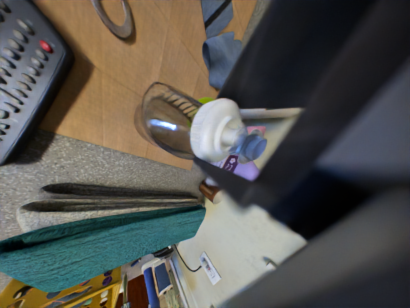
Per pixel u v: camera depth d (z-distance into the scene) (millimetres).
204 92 204
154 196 239
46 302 177
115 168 195
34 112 106
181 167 279
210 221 425
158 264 506
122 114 155
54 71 100
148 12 120
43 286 126
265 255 262
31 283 117
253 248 286
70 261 128
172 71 160
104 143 162
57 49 95
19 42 85
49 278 123
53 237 111
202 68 180
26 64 91
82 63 114
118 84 137
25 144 120
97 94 132
